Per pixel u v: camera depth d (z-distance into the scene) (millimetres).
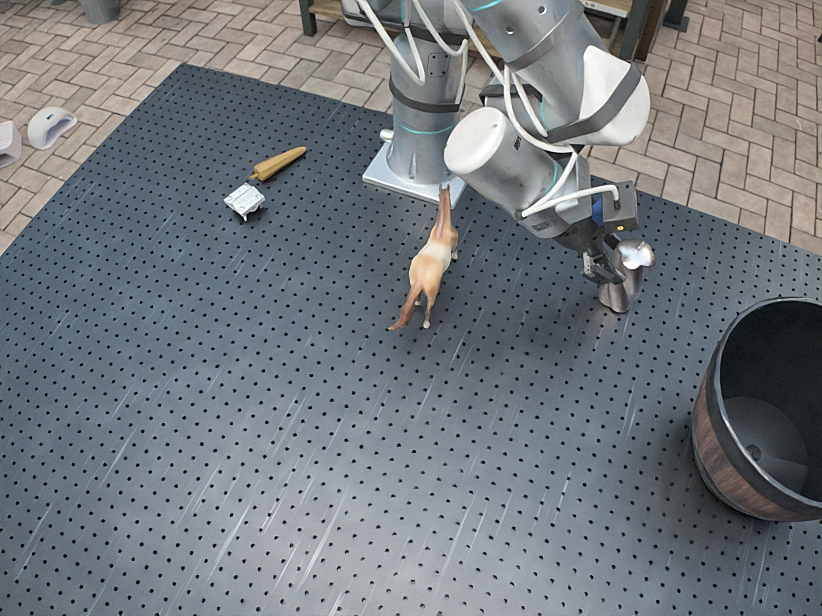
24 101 2741
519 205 824
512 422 961
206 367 1020
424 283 963
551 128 753
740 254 1127
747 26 2980
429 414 971
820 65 2818
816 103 2655
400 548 862
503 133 757
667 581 824
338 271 1118
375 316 1067
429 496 902
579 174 834
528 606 815
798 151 2463
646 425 952
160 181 1250
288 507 895
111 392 996
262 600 823
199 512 890
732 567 828
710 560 836
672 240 1146
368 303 1081
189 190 1234
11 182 2442
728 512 872
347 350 1033
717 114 2579
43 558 847
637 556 845
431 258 971
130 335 1054
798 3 3150
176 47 2902
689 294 1081
